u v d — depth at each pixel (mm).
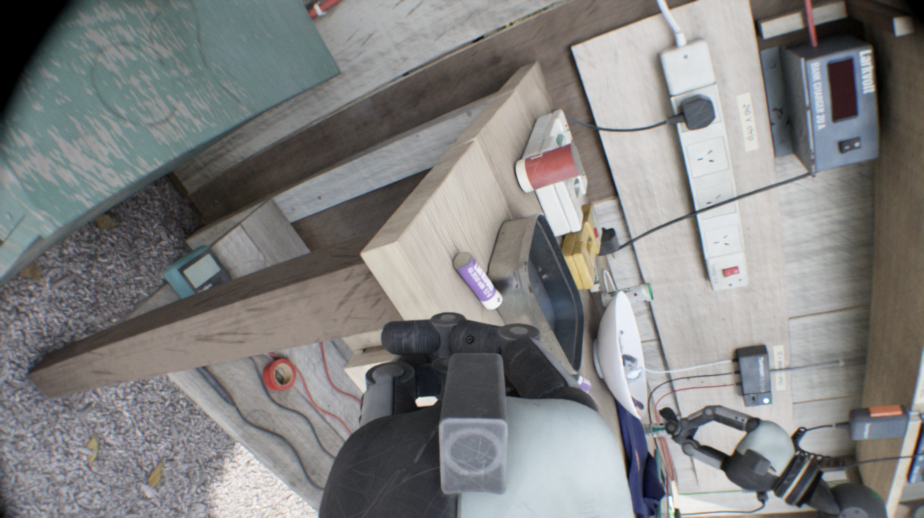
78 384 630
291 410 826
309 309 376
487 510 99
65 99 316
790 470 494
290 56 562
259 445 758
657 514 856
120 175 357
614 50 629
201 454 976
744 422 530
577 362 443
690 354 951
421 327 196
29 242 342
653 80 642
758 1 558
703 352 939
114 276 873
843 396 954
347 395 960
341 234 1001
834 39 530
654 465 793
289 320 392
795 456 508
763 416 1015
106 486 787
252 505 1061
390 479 112
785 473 498
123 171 359
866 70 491
